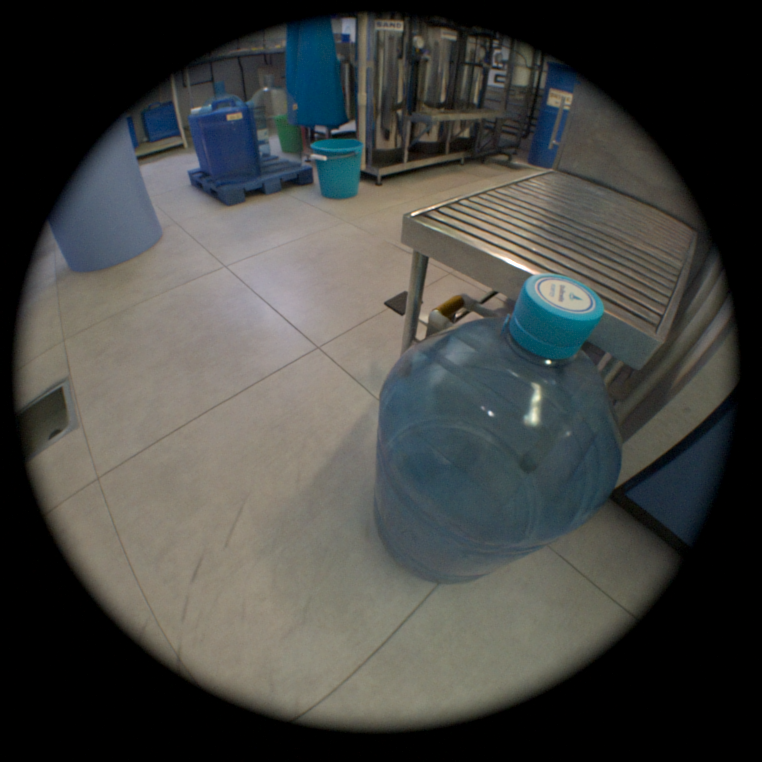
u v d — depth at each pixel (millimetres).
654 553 523
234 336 902
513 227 518
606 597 480
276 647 436
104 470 613
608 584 495
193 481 613
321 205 1572
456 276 1146
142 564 500
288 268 1154
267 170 1718
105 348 859
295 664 422
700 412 315
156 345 871
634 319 360
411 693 399
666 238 554
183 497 590
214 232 1361
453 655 436
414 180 1891
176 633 433
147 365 819
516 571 519
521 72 1985
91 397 740
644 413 430
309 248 1259
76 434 666
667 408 347
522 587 501
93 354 842
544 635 448
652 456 391
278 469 639
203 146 1539
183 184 1862
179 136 2925
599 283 419
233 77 2883
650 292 405
